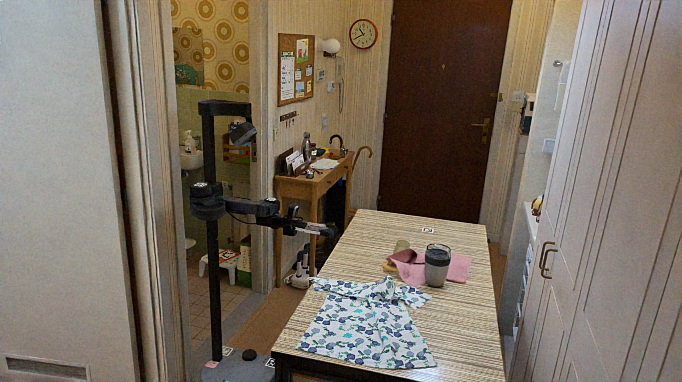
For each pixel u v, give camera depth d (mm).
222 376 2138
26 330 2060
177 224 2008
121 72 1693
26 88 1704
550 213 1639
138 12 1613
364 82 4082
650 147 817
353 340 1549
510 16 3617
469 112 3910
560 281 1347
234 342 2626
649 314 726
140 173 1793
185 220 3603
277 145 2964
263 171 2856
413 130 4085
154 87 1763
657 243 726
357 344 1530
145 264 1915
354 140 4262
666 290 681
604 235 1003
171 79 1836
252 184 2904
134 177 1801
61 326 2029
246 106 1877
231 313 2891
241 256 3148
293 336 1559
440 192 4180
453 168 4085
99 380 2098
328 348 1502
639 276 786
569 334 1171
